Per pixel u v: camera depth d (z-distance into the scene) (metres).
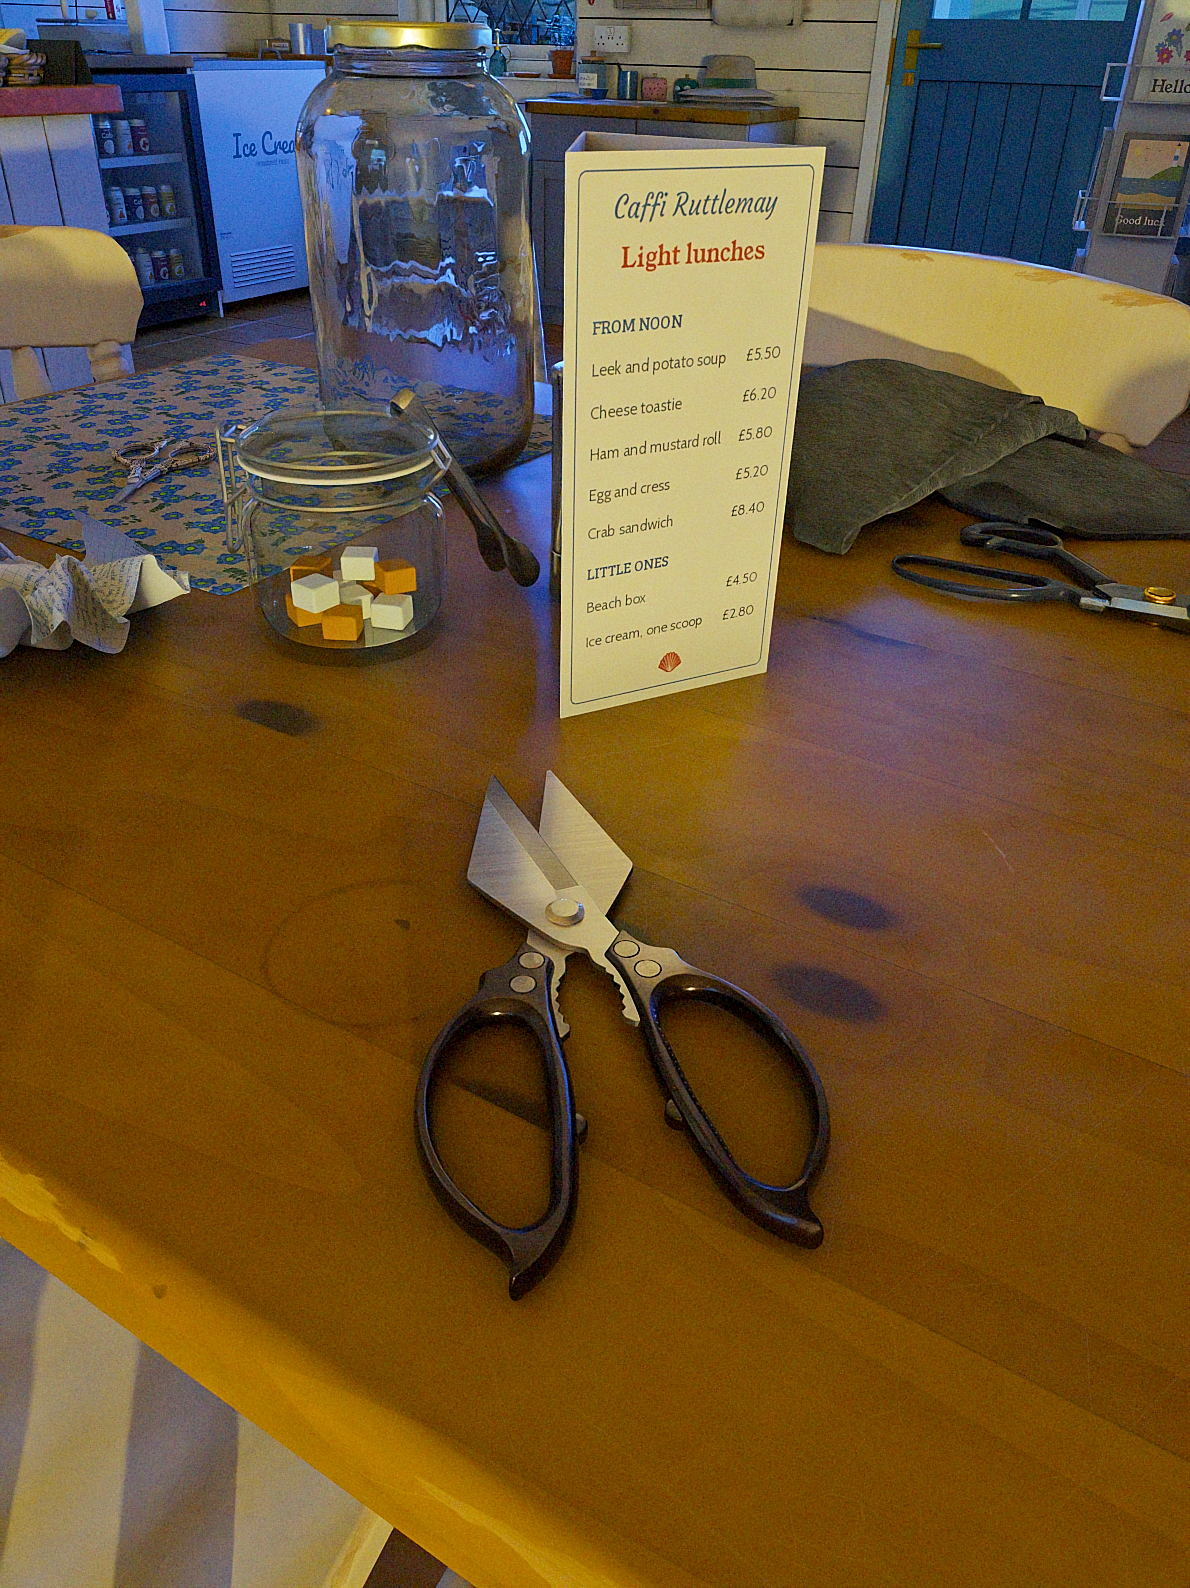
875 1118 0.316
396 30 0.616
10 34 1.879
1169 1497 0.234
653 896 0.396
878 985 0.360
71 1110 0.313
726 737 0.487
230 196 4.748
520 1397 0.249
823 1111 0.304
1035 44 3.927
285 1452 0.545
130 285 1.057
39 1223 0.292
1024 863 0.416
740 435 0.469
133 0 4.156
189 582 0.611
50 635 0.490
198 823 0.427
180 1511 0.522
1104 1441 0.244
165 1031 0.338
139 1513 0.521
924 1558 0.224
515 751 0.474
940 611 0.600
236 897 0.391
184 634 0.560
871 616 0.593
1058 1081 0.328
